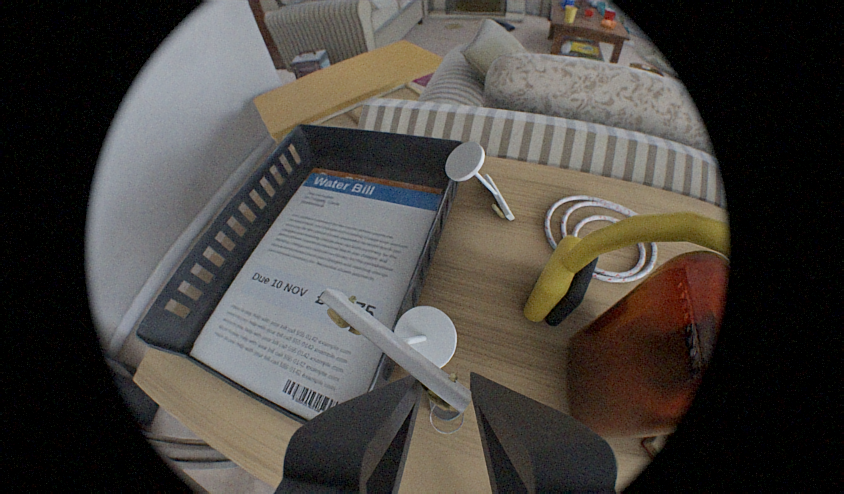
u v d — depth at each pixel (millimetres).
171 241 1385
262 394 259
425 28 2845
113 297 1123
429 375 103
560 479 51
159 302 267
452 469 217
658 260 293
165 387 276
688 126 411
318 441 63
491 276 309
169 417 980
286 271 335
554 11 1807
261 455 234
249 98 1627
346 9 1770
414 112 508
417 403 120
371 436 66
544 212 348
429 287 310
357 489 56
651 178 399
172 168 1300
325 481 58
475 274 312
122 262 1149
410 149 375
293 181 424
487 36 844
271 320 302
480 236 339
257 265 345
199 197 1490
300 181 426
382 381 227
